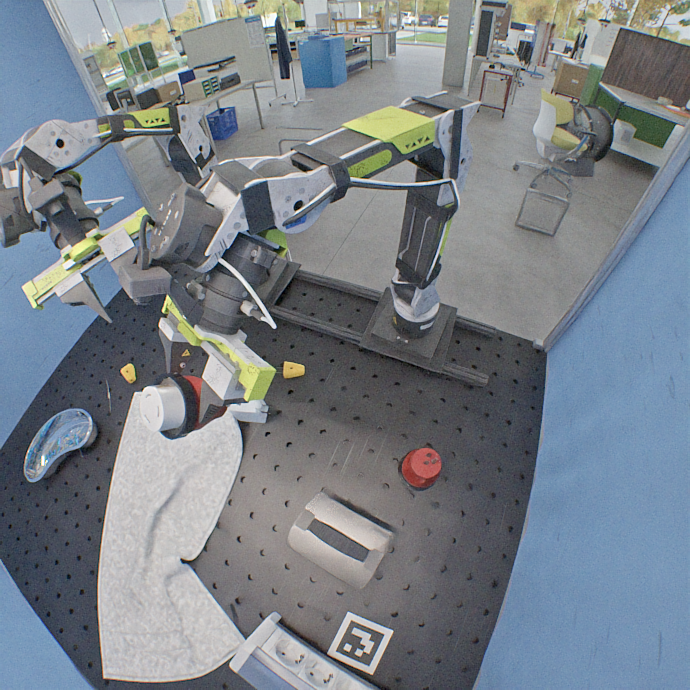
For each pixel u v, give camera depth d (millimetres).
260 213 237
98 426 626
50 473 538
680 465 188
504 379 619
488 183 2627
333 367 674
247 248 265
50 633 358
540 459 502
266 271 781
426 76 5769
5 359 583
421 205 414
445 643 359
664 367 253
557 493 395
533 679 223
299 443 585
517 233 2171
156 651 359
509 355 650
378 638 376
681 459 189
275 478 549
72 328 767
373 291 761
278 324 752
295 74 6660
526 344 662
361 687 300
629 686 130
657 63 2347
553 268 1936
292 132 3695
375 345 665
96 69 4995
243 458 574
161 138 428
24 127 455
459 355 663
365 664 353
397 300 617
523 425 557
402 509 499
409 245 487
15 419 633
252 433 602
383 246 2152
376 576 446
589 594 227
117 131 300
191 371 703
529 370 624
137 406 647
